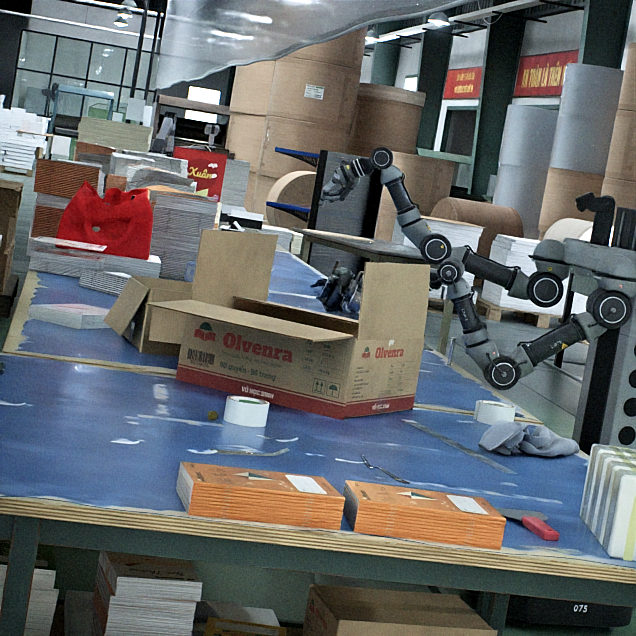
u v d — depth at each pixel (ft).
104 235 20.082
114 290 17.697
